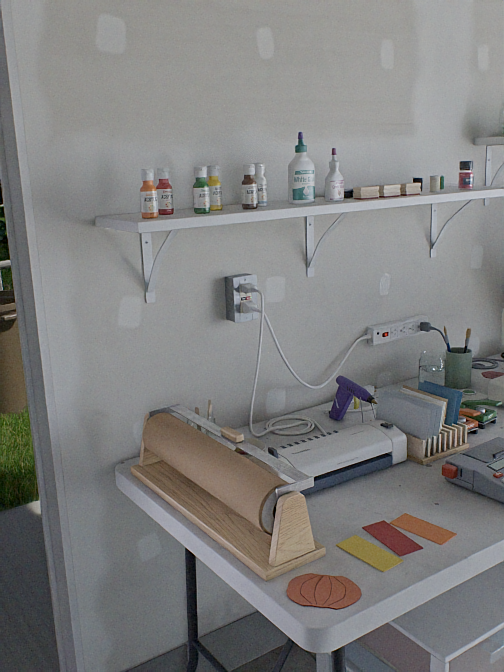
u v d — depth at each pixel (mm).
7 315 3862
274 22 1735
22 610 2357
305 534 1230
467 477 1475
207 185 1521
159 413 1585
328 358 2038
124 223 1442
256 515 1219
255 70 1730
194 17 1615
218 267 1774
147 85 1582
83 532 1699
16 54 1417
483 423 1789
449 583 1225
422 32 2009
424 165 2110
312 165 1694
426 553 1260
